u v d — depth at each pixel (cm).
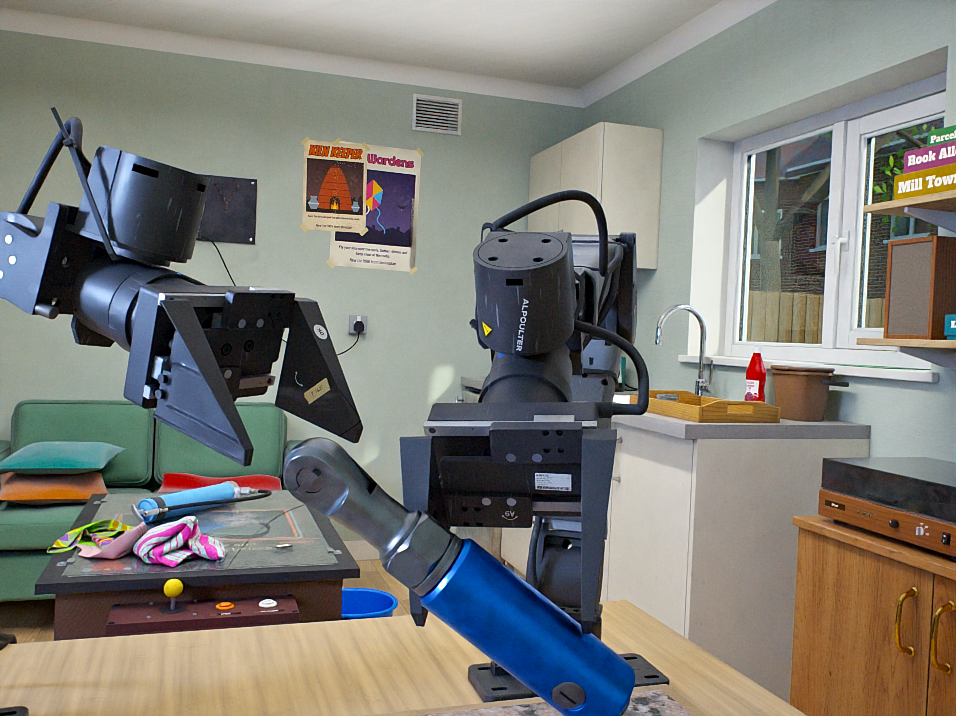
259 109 391.6
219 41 380.8
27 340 365.1
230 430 46.6
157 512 200.0
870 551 191.6
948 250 203.1
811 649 208.9
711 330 344.6
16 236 55.9
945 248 202.8
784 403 255.5
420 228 417.6
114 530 186.7
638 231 362.7
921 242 206.4
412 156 414.9
